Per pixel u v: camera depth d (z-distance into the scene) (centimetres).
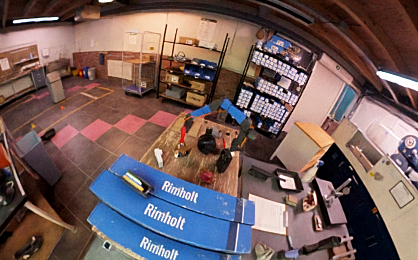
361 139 142.0
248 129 81.1
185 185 36.5
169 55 290.9
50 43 188.4
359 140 147.0
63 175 92.7
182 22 247.0
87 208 83.1
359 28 61.1
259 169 80.2
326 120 286.3
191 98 287.2
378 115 141.9
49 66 213.8
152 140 194.6
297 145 172.4
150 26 260.6
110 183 28.9
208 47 213.1
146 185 31.4
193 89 267.9
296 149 174.0
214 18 229.9
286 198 69.7
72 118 171.3
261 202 66.1
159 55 296.4
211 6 206.6
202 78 248.7
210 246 23.5
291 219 58.0
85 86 292.1
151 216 26.2
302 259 36.0
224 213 31.8
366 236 51.7
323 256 34.5
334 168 172.5
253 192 71.8
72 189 88.1
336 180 157.3
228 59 284.6
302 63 236.5
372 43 60.7
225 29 241.9
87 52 312.6
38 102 160.3
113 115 216.6
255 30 227.0
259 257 38.4
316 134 166.7
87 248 53.6
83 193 92.5
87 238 60.8
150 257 21.8
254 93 263.7
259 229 52.0
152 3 212.2
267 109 254.0
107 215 26.4
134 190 30.2
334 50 180.2
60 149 114.8
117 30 271.1
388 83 71.8
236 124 304.8
